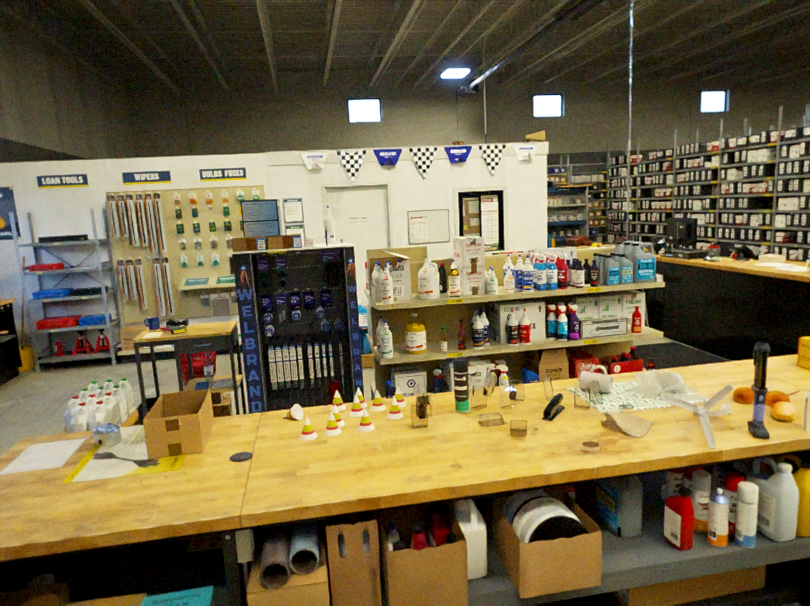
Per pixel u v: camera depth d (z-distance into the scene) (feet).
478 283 14.086
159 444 7.172
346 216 24.576
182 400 8.166
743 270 17.672
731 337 18.636
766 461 7.249
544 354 14.710
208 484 6.445
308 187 23.897
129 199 22.377
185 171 22.974
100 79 38.579
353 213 24.606
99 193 22.566
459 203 25.086
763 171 27.043
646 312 22.600
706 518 7.324
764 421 7.357
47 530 5.658
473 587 6.554
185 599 6.069
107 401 13.981
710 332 19.598
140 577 7.061
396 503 6.038
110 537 5.576
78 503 6.168
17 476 6.911
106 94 39.568
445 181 24.843
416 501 6.074
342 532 6.078
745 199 28.280
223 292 23.926
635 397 8.440
